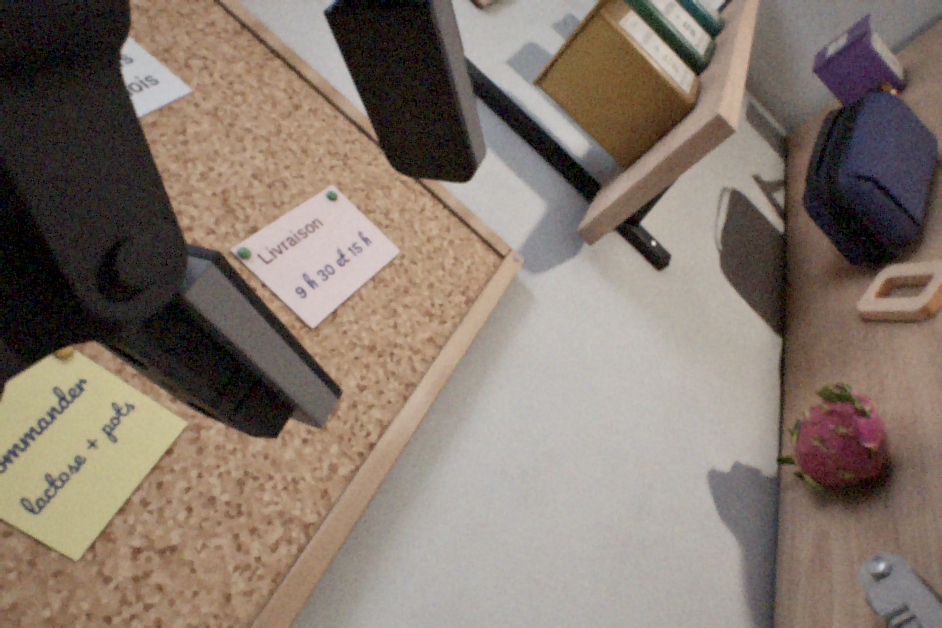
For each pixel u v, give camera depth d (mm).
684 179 772
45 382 242
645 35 498
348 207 387
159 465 253
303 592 259
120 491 239
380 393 336
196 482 259
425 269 402
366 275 369
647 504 437
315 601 276
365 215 394
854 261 649
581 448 426
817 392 454
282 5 472
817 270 751
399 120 106
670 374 536
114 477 240
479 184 506
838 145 650
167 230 52
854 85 925
